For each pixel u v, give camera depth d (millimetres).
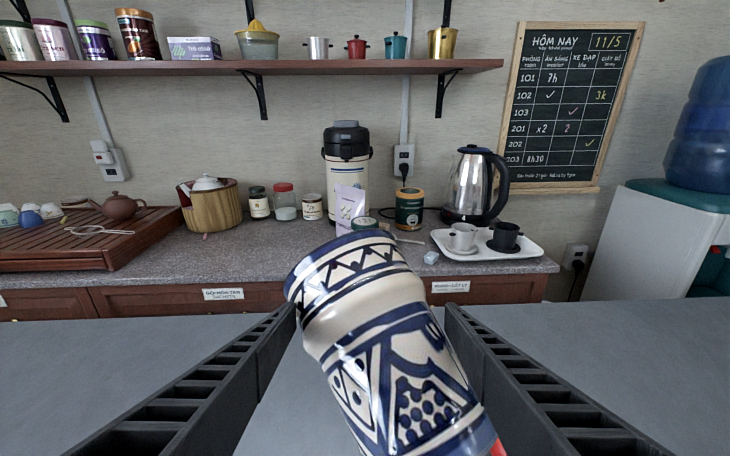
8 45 841
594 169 1188
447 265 779
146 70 848
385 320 135
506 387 86
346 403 132
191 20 953
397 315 137
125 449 66
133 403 457
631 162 1197
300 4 948
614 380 487
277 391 474
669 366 512
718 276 1062
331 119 1087
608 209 1274
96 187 1148
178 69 832
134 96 1031
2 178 1120
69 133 1069
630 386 476
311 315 145
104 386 485
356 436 129
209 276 741
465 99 1079
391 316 136
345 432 413
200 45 872
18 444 403
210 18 953
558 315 637
